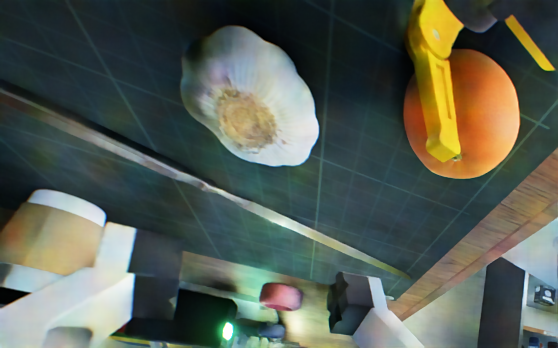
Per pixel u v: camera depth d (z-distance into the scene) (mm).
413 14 103
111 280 88
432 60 99
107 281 88
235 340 1640
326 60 176
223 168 275
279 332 911
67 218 349
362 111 201
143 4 166
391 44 163
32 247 332
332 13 155
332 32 163
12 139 282
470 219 292
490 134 157
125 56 194
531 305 2262
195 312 626
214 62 153
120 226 98
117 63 199
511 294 1852
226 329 644
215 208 339
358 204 294
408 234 332
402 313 644
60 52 198
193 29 173
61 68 208
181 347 1044
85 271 87
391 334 126
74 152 286
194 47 155
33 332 75
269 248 415
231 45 153
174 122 235
